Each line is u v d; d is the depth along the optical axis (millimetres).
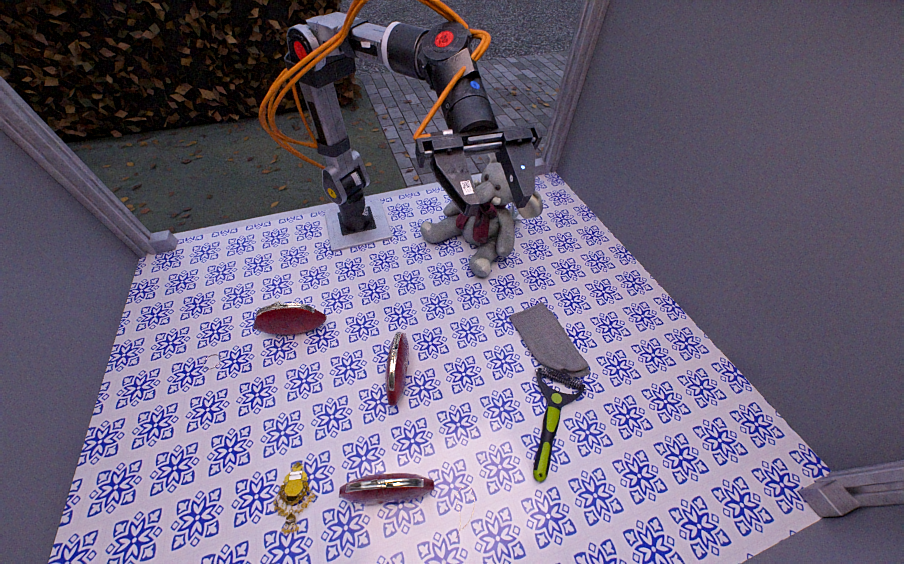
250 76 2441
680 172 648
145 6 2032
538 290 750
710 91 562
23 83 2134
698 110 588
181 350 652
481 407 590
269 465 531
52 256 579
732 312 620
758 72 494
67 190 646
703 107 579
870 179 415
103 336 640
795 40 448
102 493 506
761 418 582
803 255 498
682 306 720
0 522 418
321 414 580
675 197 671
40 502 466
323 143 675
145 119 2411
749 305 589
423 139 370
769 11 466
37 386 501
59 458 505
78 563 456
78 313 600
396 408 588
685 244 676
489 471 529
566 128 917
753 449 552
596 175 868
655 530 484
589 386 615
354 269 784
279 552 465
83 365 584
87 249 656
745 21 494
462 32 398
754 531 484
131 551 464
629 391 610
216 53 2321
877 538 380
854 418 489
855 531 417
